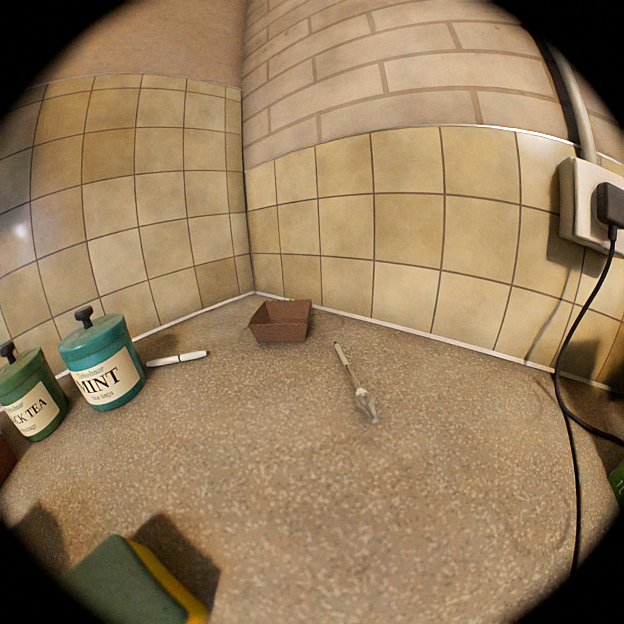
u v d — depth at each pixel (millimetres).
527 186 128
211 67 230
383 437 151
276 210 388
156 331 352
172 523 81
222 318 393
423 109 168
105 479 93
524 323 185
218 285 447
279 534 86
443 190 203
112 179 211
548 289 151
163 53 136
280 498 110
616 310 74
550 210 119
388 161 229
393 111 193
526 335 186
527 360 191
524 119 89
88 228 208
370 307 338
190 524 84
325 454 143
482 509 74
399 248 273
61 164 123
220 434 160
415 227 247
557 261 133
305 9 119
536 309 169
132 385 189
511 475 86
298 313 367
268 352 280
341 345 286
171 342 313
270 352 280
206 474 123
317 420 175
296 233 379
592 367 112
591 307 107
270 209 397
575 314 128
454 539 64
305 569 65
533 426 114
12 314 115
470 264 216
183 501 99
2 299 95
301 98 257
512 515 59
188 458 134
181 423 167
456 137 159
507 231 169
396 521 87
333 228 328
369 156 241
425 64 122
